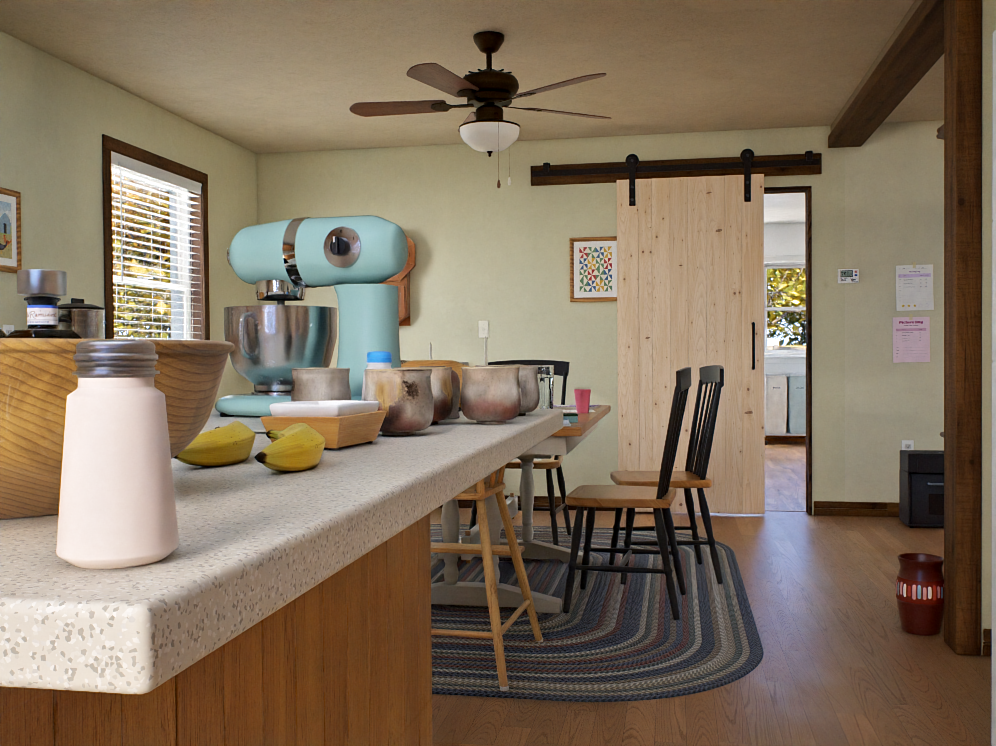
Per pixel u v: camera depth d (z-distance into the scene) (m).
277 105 5.519
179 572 0.459
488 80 4.231
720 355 6.185
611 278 6.374
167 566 0.472
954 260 3.284
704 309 6.197
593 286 6.396
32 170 4.440
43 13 4.026
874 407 6.102
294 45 4.464
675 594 3.747
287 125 5.994
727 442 6.188
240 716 1.064
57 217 4.618
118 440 0.464
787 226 11.390
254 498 0.700
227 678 1.034
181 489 0.752
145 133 5.389
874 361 6.097
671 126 6.103
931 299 6.023
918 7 3.834
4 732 0.691
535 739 2.597
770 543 5.266
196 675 0.967
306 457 0.861
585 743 2.567
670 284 6.233
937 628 3.521
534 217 6.470
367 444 1.130
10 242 4.274
